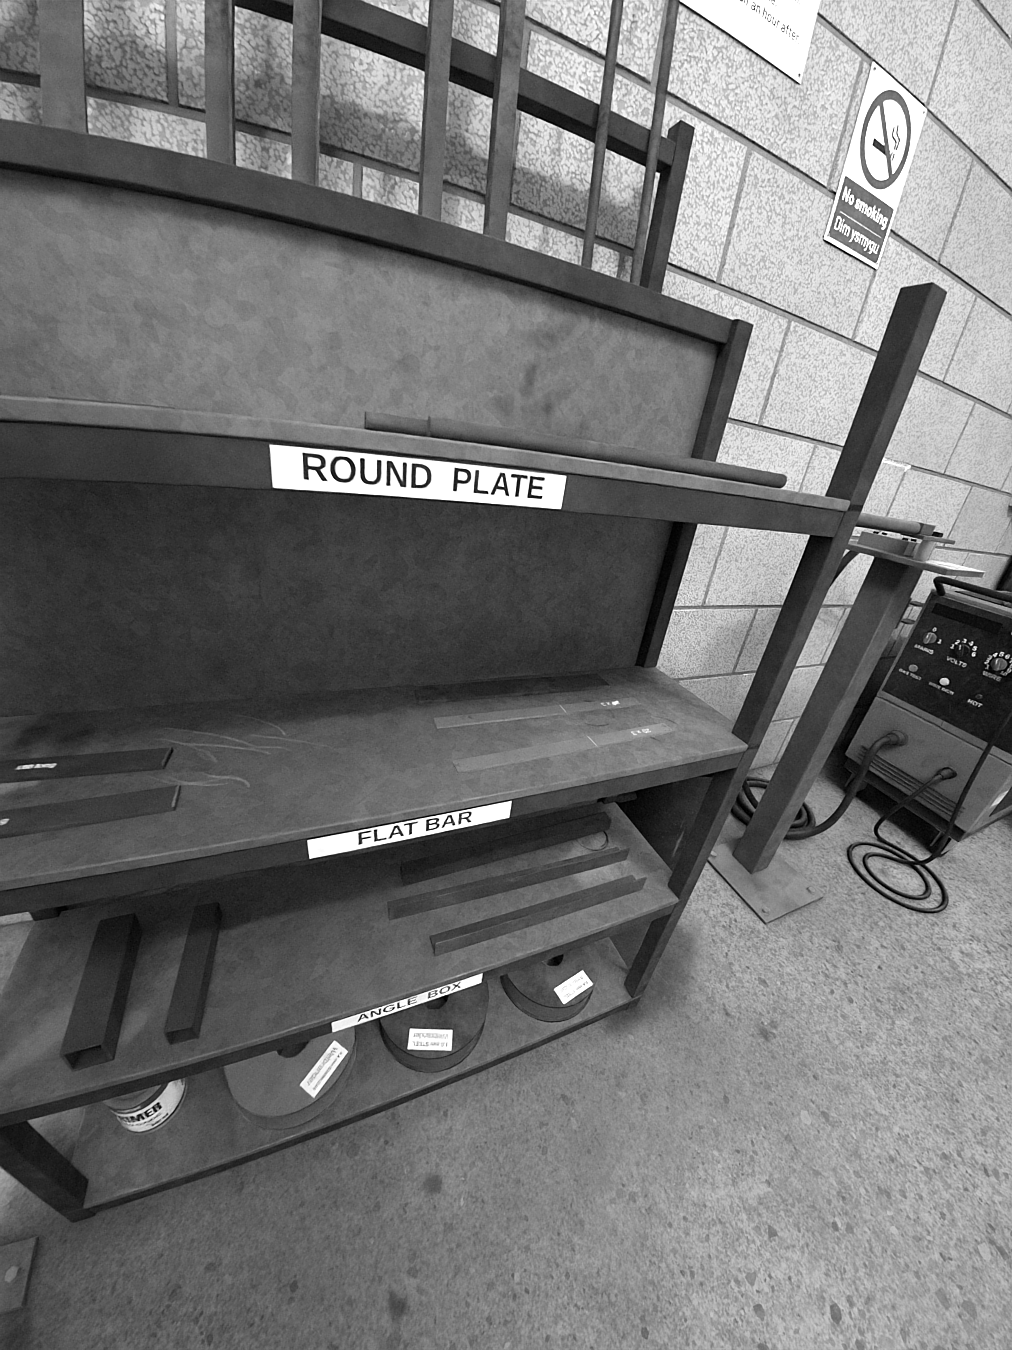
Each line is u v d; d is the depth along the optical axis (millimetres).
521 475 319
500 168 541
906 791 1400
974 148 896
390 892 685
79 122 396
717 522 408
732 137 725
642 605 751
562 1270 566
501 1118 715
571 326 515
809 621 530
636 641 783
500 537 601
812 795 1618
